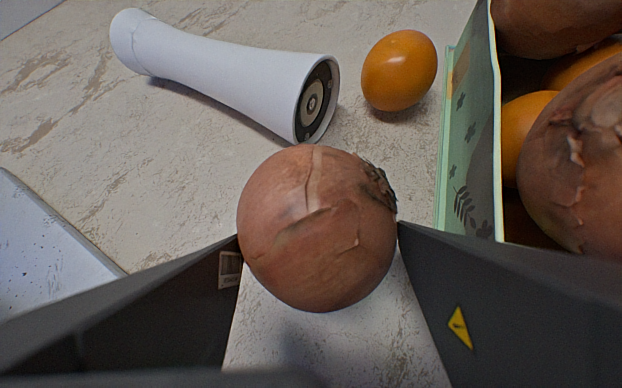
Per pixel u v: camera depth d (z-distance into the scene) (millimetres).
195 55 167
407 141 170
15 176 197
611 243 66
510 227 136
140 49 190
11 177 188
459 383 65
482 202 103
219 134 194
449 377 70
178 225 162
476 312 56
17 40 309
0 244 159
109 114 222
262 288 137
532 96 118
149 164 189
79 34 297
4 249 157
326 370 117
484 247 57
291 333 125
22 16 320
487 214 97
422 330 119
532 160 83
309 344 122
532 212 87
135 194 177
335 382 114
